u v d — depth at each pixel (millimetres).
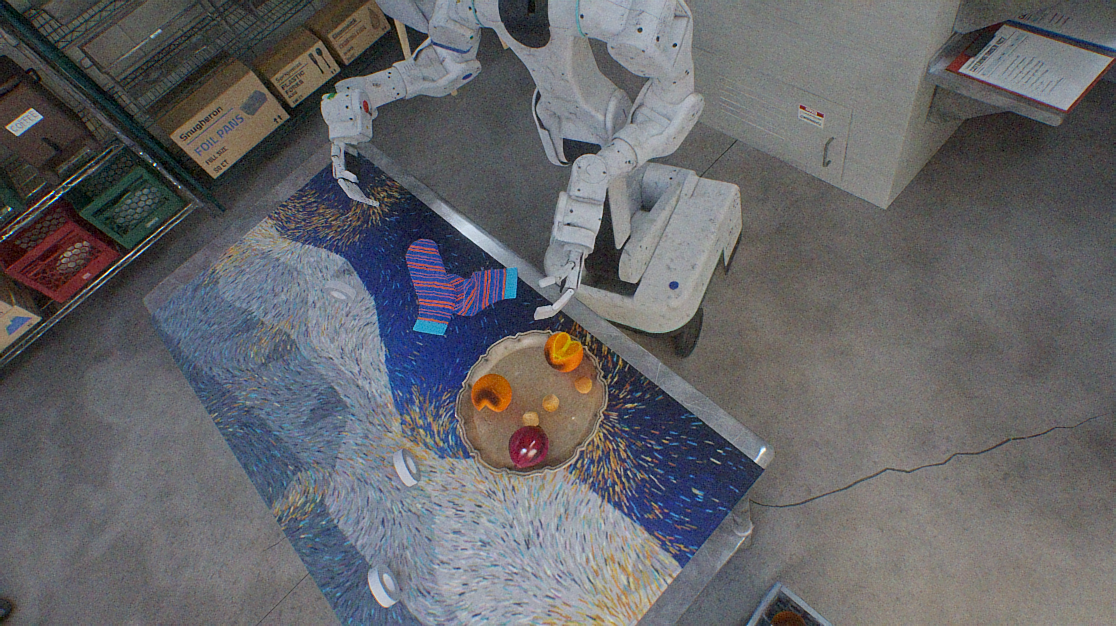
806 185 2463
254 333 1596
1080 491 1740
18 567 2504
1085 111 2317
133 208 2976
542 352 1356
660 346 2278
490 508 1215
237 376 1540
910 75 1838
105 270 3295
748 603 1807
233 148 3147
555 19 1236
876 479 1884
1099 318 1950
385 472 1310
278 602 2162
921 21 1694
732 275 2348
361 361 1468
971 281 2109
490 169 2948
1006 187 2246
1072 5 1791
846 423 1984
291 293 1633
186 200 3419
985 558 1719
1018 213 2186
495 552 1171
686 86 1383
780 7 2000
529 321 1405
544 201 2765
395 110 3349
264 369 1529
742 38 2218
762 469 1125
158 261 3223
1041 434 1833
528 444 1182
